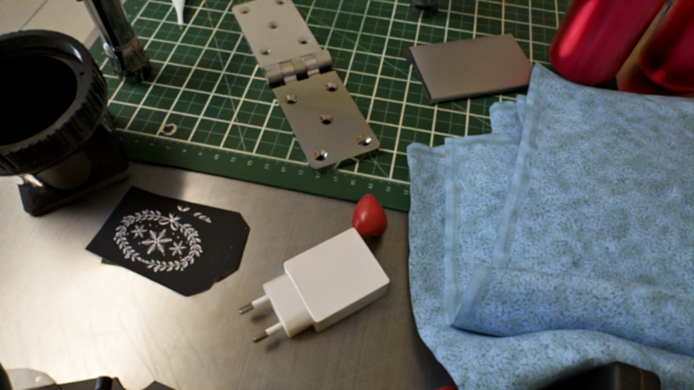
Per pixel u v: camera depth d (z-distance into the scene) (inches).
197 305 11.13
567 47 14.41
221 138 13.75
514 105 14.26
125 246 11.89
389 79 15.23
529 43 16.37
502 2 17.61
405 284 11.54
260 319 10.99
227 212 12.50
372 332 10.88
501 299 9.09
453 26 16.77
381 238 12.21
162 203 12.60
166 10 16.91
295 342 10.72
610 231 10.94
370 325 10.97
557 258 10.68
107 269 11.57
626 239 10.85
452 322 9.69
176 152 13.44
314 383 10.24
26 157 10.06
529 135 12.55
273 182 12.95
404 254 11.98
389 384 10.27
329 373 10.37
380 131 14.03
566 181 11.60
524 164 11.93
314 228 12.33
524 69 15.20
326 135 13.53
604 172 11.82
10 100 12.31
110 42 13.52
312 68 14.85
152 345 10.60
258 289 11.38
